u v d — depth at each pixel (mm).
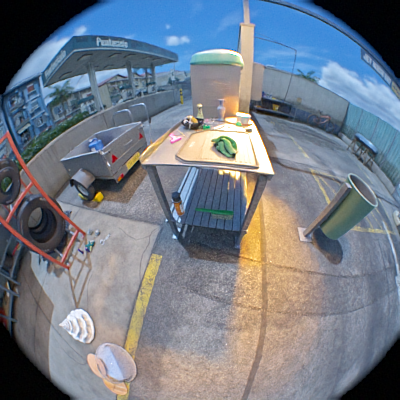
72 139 1838
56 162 1589
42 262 835
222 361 520
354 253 880
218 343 619
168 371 451
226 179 1258
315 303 693
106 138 1839
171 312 772
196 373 453
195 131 832
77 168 1307
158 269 984
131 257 1039
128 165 1577
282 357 465
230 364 498
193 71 806
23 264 683
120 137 1289
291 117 4710
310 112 4129
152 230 1217
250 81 1373
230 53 625
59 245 1013
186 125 836
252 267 974
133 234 1188
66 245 1048
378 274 587
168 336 649
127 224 1262
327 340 430
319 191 1518
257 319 712
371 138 2071
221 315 757
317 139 3115
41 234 849
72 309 622
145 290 865
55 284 724
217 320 734
